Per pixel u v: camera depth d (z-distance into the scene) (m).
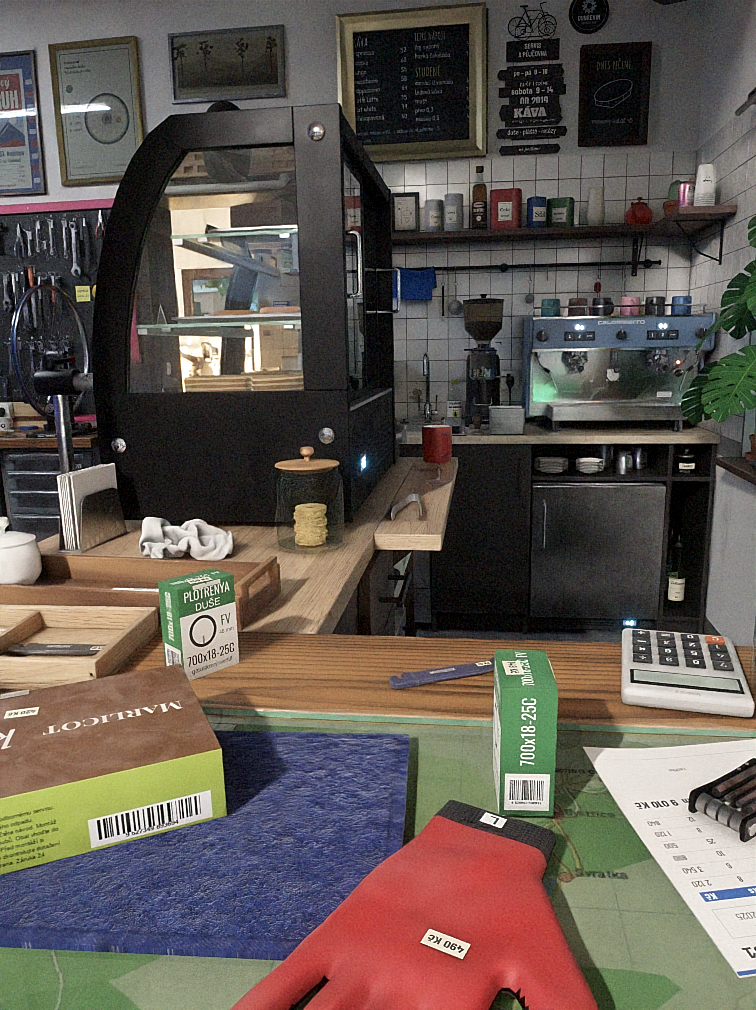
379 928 0.374
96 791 0.454
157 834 0.476
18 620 0.837
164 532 1.165
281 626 0.855
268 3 3.427
